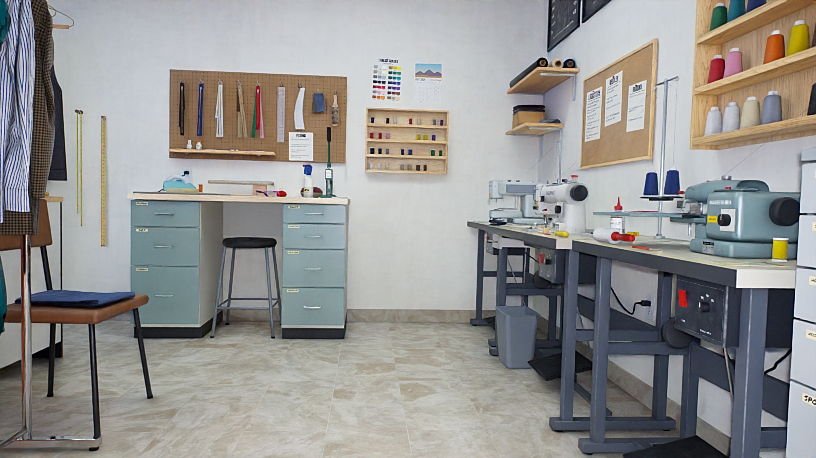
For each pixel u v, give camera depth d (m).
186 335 3.495
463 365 3.051
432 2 4.048
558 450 2.012
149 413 2.264
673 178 2.138
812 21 1.598
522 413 2.364
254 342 3.435
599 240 1.924
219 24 3.942
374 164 4.063
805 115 1.616
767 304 1.195
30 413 1.904
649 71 2.510
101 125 3.890
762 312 1.194
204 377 2.737
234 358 3.078
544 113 4.036
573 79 3.437
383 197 4.089
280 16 3.971
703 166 2.120
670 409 2.291
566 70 3.363
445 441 2.065
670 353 1.992
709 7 2.001
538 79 3.597
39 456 1.868
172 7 3.912
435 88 4.074
